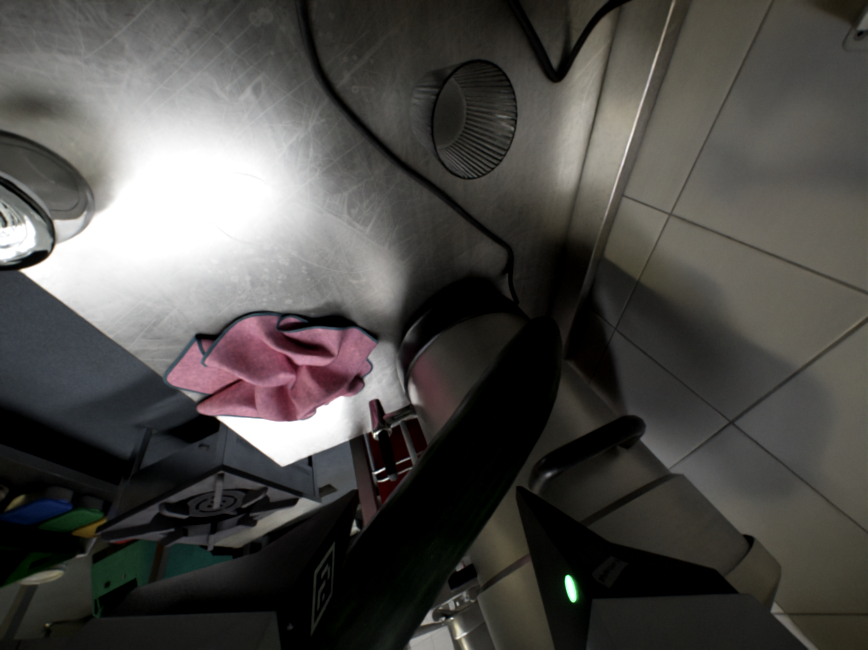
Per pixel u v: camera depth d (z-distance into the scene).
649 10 0.262
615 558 0.077
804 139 0.219
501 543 0.243
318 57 0.226
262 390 0.379
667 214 0.328
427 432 0.361
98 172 0.221
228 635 0.057
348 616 0.094
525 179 0.362
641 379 0.441
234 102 0.224
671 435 0.423
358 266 0.352
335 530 0.096
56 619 2.175
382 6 0.222
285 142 0.251
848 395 0.243
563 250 0.471
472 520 0.109
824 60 0.200
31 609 1.975
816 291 0.240
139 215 0.245
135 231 0.251
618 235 0.395
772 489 0.321
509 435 0.119
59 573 1.377
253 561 0.077
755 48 0.227
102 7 0.177
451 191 0.336
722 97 0.254
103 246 0.249
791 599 0.341
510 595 0.221
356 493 0.120
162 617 0.060
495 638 0.239
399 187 0.311
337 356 0.389
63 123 0.200
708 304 0.319
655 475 0.246
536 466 0.214
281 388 0.410
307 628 0.075
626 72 0.296
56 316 0.972
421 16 0.233
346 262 0.343
